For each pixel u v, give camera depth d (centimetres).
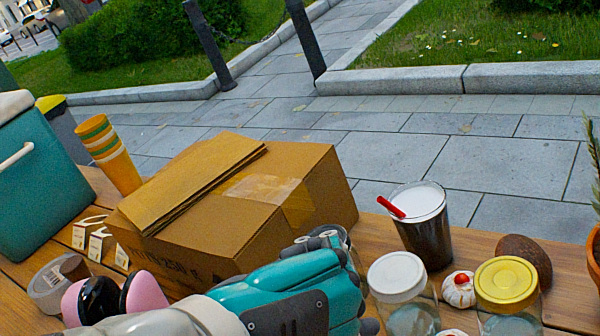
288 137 285.5
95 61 635.3
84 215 105.7
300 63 391.1
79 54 639.7
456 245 59.1
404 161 222.0
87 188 108.3
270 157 67.0
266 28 489.4
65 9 842.5
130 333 14.0
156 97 444.9
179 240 57.9
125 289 32.9
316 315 19.1
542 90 224.9
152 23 495.3
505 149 201.7
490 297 39.8
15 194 95.3
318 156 62.9
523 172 185.2
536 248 48.7
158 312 14.7
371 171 224.9
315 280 19.5
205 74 427.0
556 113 208.9
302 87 344.6
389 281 45.9
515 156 195.3
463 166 202.8
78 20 853.3
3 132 92.4
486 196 182.1
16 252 96.6
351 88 298.8
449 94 259.2
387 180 214.5
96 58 636.2
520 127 210.7
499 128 216.1
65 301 33.7
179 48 504.1
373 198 207.4
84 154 347.7
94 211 105.5
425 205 53.6
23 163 96.2
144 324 14.3
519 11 297.0
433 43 297.5
